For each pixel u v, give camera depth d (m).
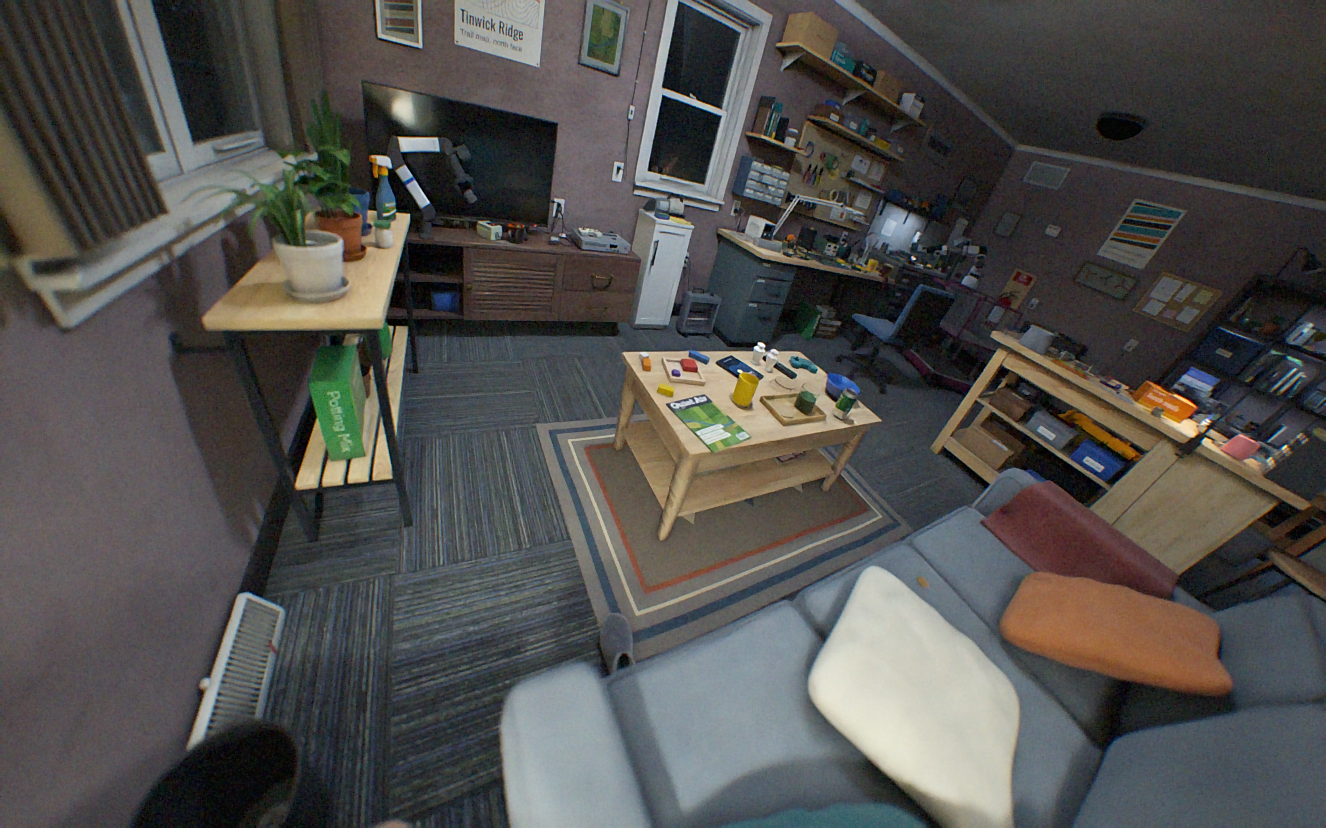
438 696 0.916
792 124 2.854
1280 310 2.629
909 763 0.583
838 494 1.973
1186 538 1.545
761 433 1.392
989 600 1.043
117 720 0.517
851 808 0.522
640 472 1.763
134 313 0.622
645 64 2.227
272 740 0.636
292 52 1.157
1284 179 2.355
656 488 1.523
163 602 0.640
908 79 3.046
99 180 0.455
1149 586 1.003
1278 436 2.672
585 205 2.567
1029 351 2.035
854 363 3.614
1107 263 3.562
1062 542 1.187
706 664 0.743
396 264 1.141
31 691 0.408
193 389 0.776
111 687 0.516
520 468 1.606
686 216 2.931
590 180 2.488
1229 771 0.482
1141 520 1.680
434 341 2.192
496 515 1.396
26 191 0.370
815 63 2.538
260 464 1.049
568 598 1.220
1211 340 2.774
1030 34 2.067
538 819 0.397
